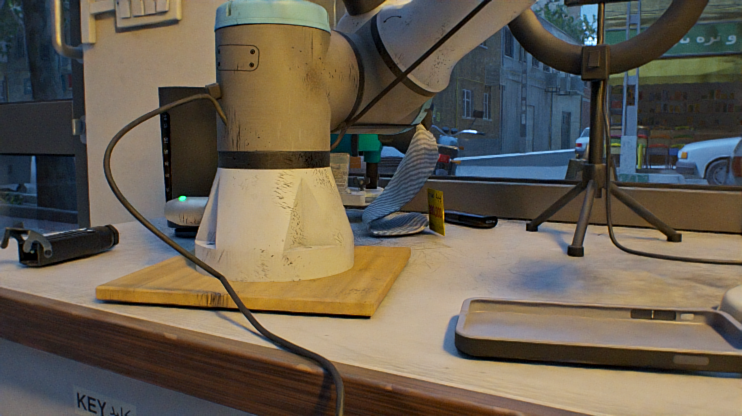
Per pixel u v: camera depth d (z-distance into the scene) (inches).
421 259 23.29
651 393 10.98
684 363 11.64
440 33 19.64
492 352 12.48
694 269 21.44
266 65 17.46
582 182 26.99
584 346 12.06
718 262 22.19
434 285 19.19
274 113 17.63
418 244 26.56
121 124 45.96
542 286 19.05
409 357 12.89
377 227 29.65
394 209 28.42
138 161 45.39
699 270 21.27
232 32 17.62
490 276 20.44
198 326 14.95
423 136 29.17
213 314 15.97
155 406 16.04
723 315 13.87
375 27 20.52
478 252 24.72
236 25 17.54
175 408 15.66
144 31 43.86
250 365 13.11
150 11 42.50
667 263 22.49
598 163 26.56
